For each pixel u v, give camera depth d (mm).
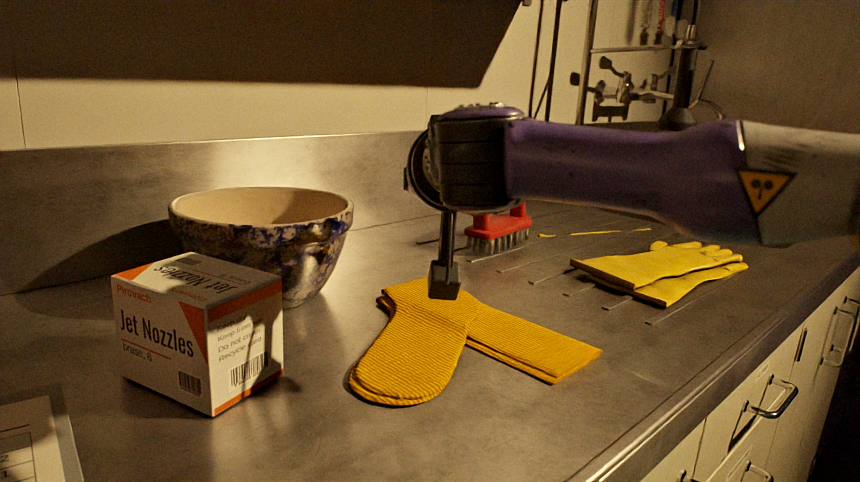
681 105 1084
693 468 649
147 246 732
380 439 422
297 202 741
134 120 699
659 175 254
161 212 735
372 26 909
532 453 415
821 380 1233
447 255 435
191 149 742
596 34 1355
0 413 418
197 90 743
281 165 840
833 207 220
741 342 594
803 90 1425
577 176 273
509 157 285
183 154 737
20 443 387
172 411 441
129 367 473
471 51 1077
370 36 911
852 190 216
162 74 709
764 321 651
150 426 422
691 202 245
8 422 408
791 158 227
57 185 645
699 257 846
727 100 1557
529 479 387
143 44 685
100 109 670
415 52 983
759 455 923
